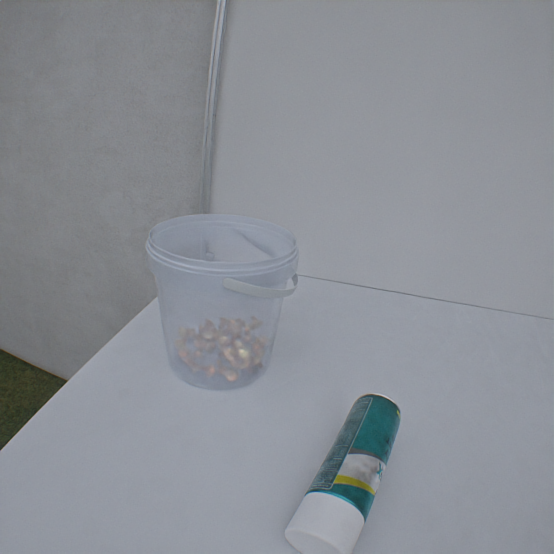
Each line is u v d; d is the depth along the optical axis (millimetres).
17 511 202
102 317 1066
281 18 583
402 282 765
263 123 677
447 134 623
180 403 384
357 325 616
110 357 435
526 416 408
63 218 940
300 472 317
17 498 213
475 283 735
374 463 275
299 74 625
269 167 712
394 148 654
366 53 588
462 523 260
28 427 291
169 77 727
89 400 354
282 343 536
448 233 703
